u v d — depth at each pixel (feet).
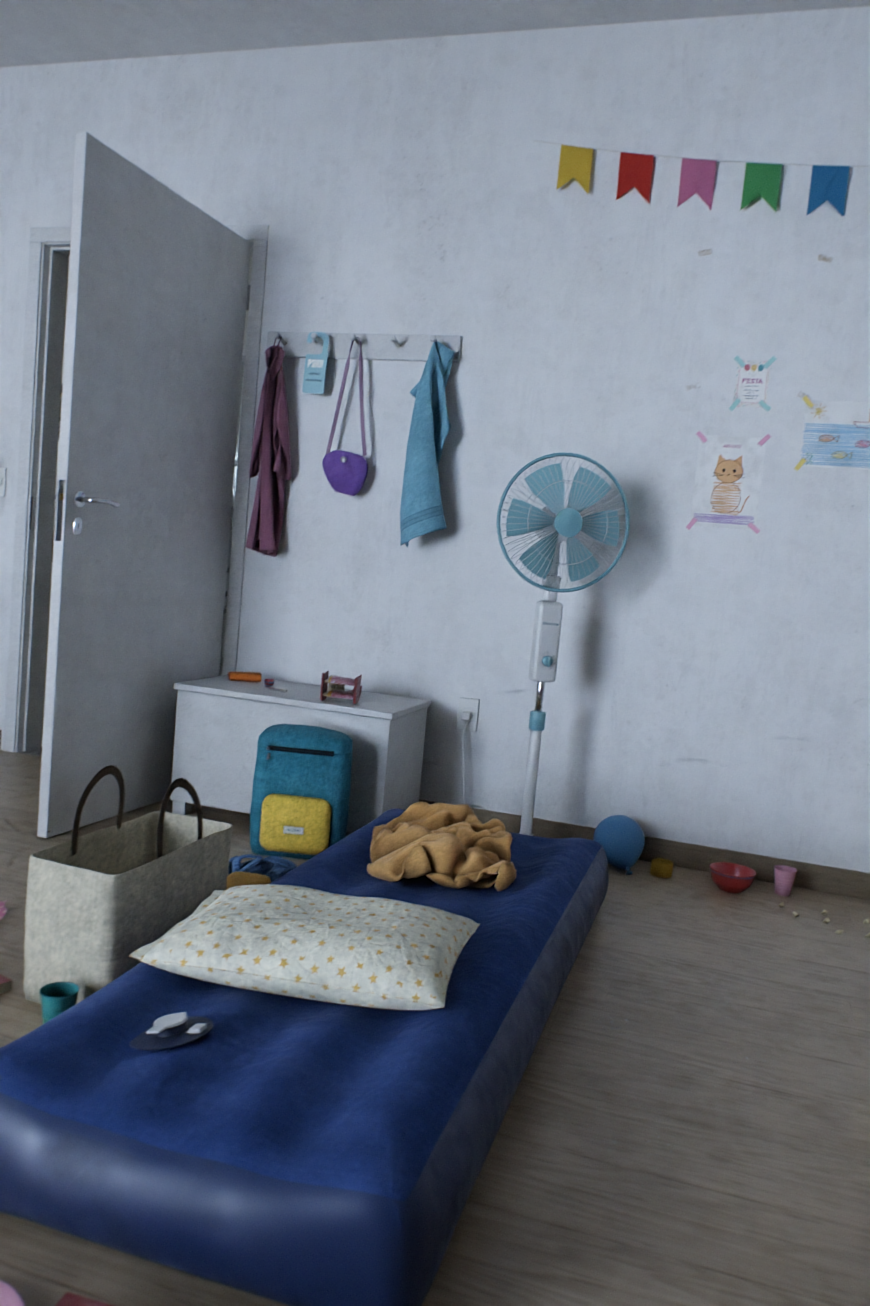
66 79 12.713
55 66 12.750
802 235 10.241
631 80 10.650
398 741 10.706
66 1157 4.151
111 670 10.481
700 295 10.575
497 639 11.473
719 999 7.499
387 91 11.461
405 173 11.457
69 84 12.705
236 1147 4.088
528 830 10.574
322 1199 3.871
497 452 11.337
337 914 5.847
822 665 10.440
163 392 10.767
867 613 10.277
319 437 11.976
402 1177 3.912
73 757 10.064
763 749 10.669
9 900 8.168
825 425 10.283
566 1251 4.530
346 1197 3.854
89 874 6.215
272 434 11.847
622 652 11.054
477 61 11.130
